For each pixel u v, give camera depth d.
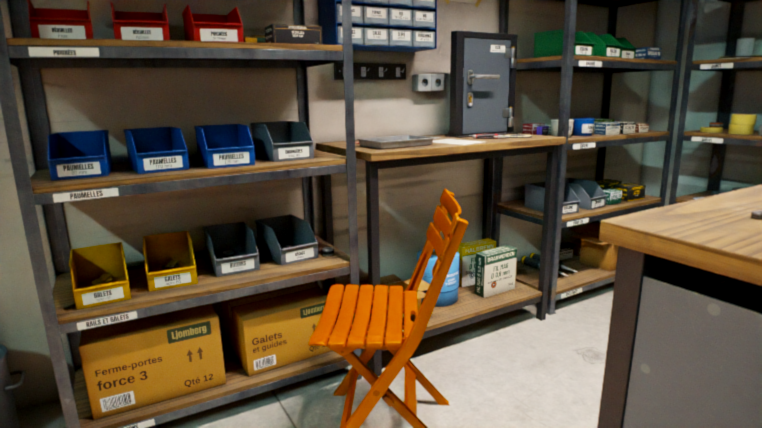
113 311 1.416
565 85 2.162
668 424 0.642
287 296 1.883
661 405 0.648
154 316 1.632
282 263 1.755
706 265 0.551
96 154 1.594
